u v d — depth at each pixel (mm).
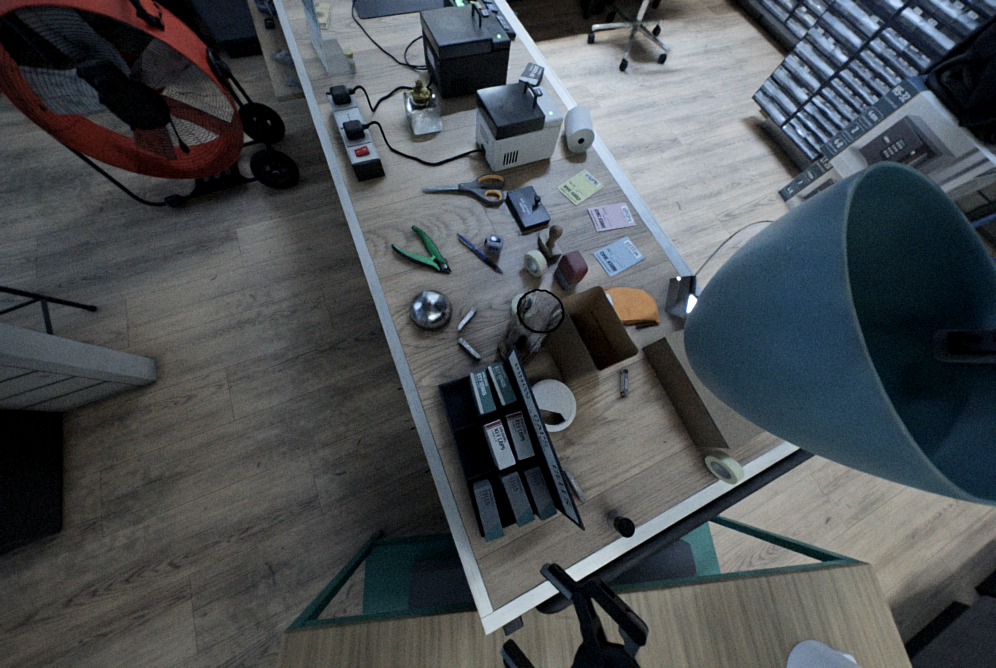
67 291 1369
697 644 615
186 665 1003
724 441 503
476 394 479
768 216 1896
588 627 286
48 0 921
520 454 455
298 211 1612
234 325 1384
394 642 575
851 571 684
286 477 1204
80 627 1011
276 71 1183
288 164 1534
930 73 1332
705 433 537
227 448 1220
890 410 125
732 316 184
